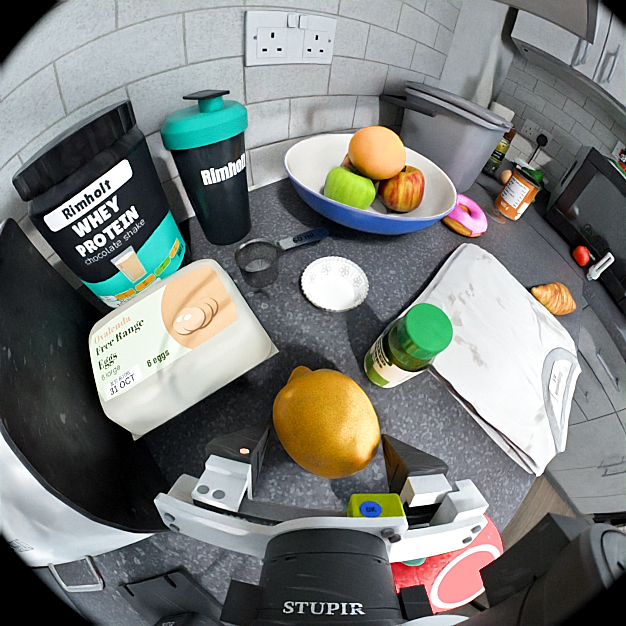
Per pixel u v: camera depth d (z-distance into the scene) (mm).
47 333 93
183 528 62
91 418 102
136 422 121
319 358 228
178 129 144
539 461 153
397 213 337
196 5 85
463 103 249
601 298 361
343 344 238
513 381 200
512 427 177
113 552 69
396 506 74
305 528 62
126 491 86
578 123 402
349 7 167
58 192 79
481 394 196
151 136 190
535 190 354
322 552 50
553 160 603
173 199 278
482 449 185
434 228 361
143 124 170
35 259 96
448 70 387
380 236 332
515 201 399
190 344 141
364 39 232
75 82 66
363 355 234
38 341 79
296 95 274
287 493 157
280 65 217
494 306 257
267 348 182
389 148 239
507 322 244
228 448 101
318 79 268
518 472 167
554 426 170
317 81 270
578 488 513
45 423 55
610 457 352
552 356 222
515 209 412
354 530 62
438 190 319
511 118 603
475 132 277
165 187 256
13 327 55
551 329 245
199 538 63
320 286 273
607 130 300
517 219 438
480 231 340
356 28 207
